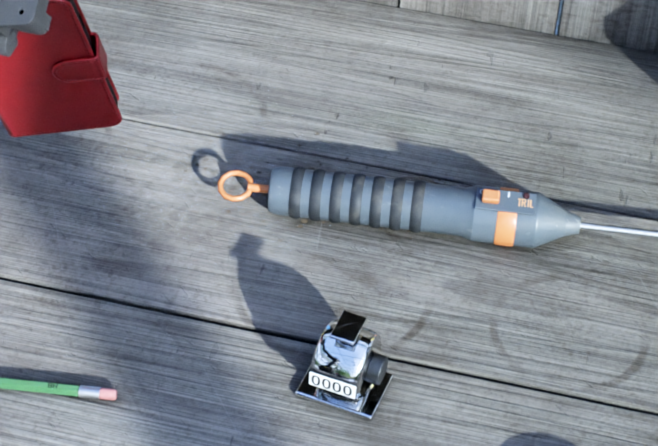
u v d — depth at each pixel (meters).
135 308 1.075
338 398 1.020
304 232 1.134
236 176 1.173
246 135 1.206
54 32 0.961
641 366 1.055
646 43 1.297
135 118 1.216
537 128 1.225
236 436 1.001
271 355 1.050
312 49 1.285
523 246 1.119
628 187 1.181
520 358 1.056
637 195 1.175
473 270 1.113
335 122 1.221
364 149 1.200
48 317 1.067
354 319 0.998
